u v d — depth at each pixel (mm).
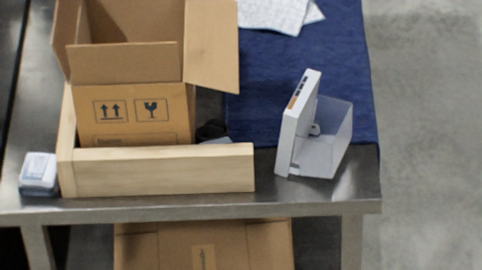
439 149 3528
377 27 3907
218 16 2368
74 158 2287
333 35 2651
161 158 2284
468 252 3263
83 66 2185
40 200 2353
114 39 2480
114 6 2422
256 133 2453
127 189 2340
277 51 2621
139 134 2302
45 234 2449
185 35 2307
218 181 2328
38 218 2348
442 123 3600
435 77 3737
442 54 3808
